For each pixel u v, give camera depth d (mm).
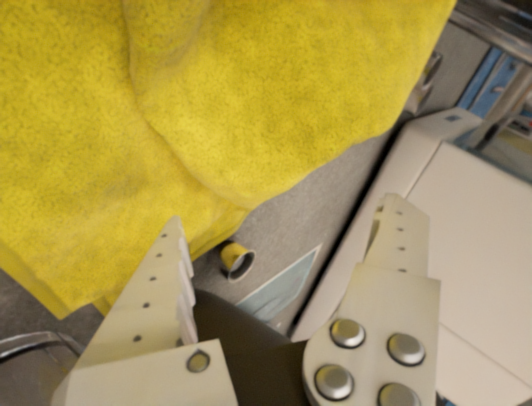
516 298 299
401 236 92
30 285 103
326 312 453
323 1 95
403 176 312
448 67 322
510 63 551
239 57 96
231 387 55
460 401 385
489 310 318
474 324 334
